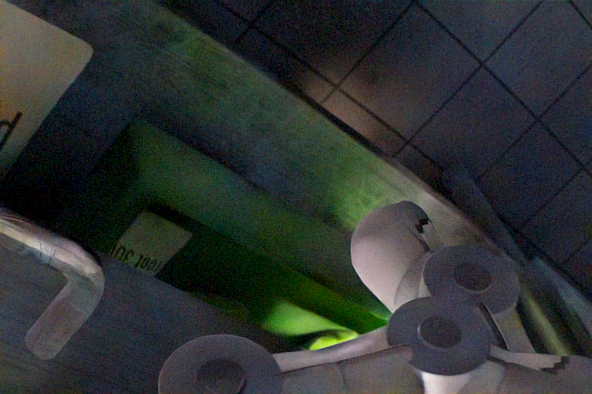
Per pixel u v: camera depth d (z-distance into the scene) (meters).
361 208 0.848
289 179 0.809
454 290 0.137
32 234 0.212
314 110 0.758
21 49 0.609
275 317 0.924
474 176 1.142
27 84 0.622
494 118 1.075
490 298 0.135
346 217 0.854
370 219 0.156
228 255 0.850
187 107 0.737
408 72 1.009
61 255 0.217
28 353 0.239
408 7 0.944
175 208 0.648
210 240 0.833
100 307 0.279
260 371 0.113
